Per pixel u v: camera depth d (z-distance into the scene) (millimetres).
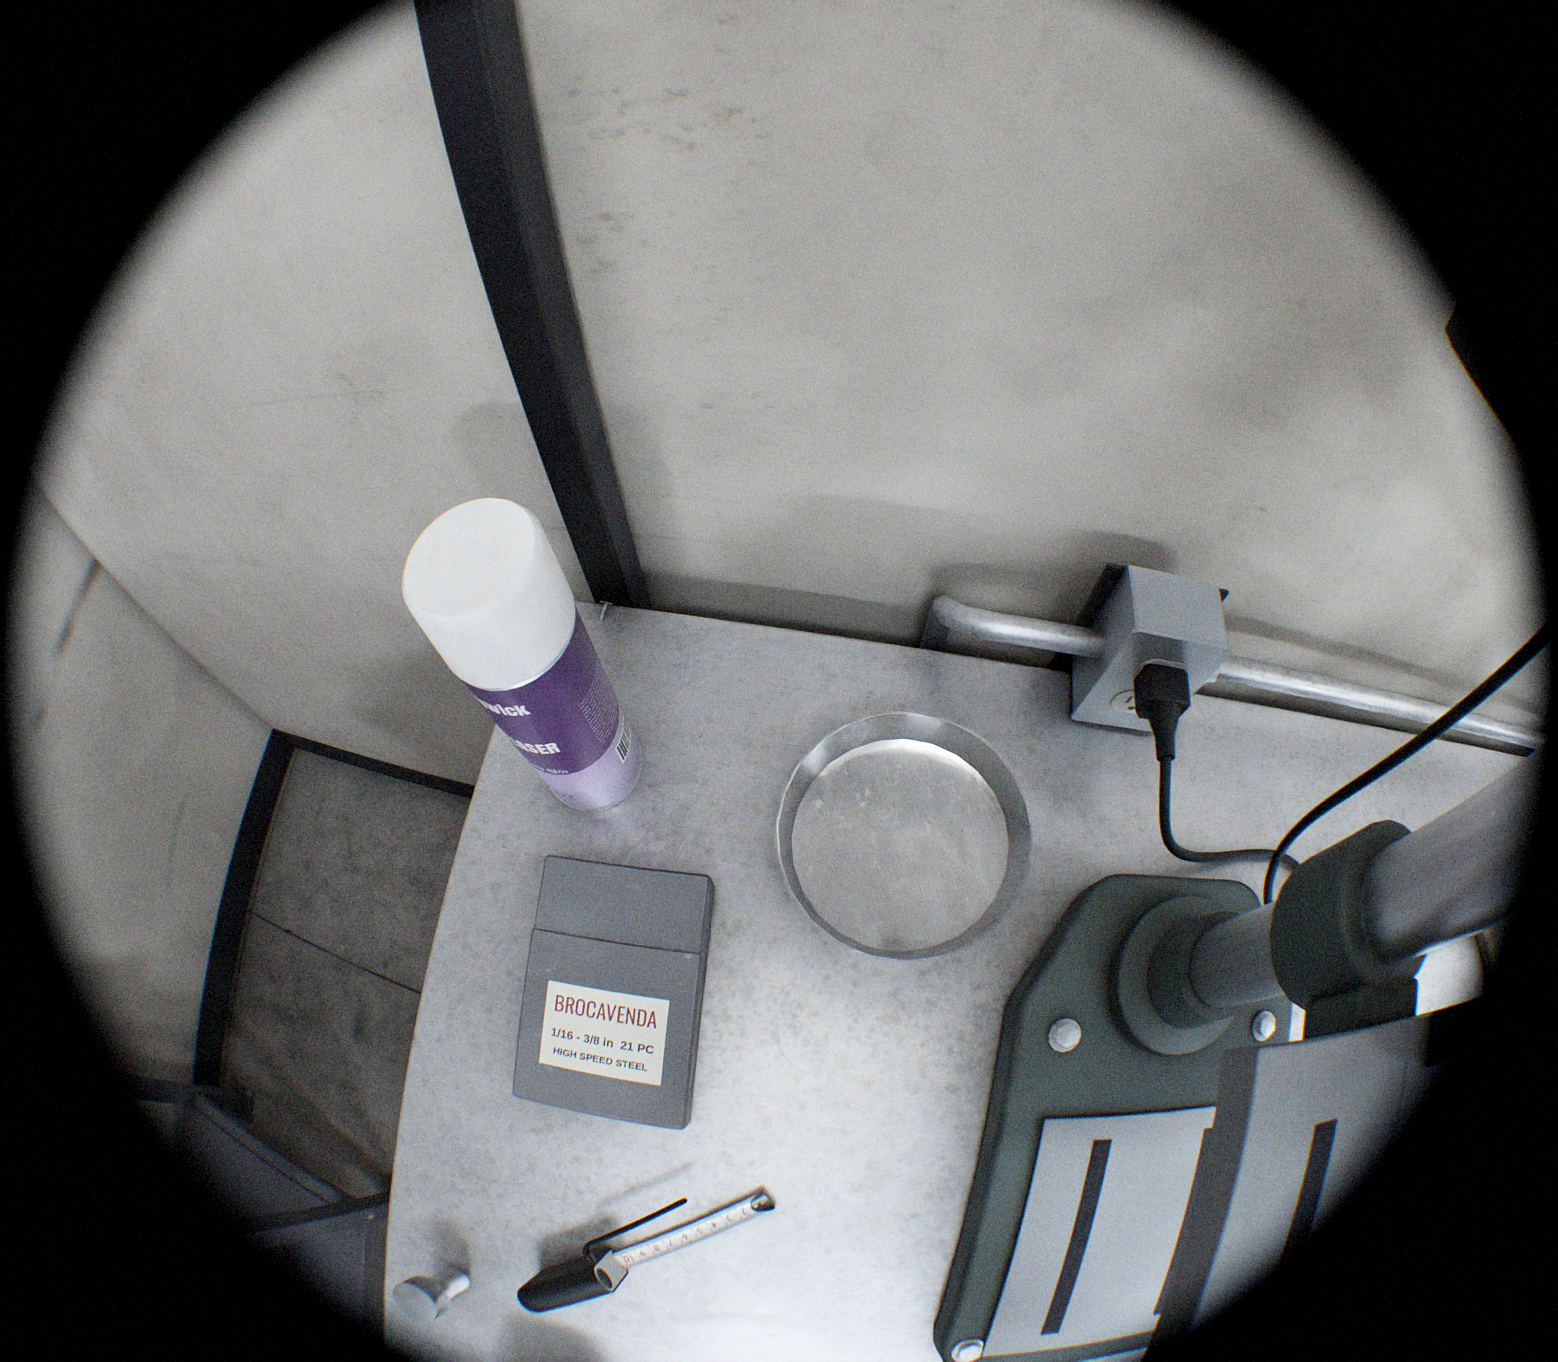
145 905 895
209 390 408
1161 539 416
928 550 480
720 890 418
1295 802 426
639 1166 336
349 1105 1050
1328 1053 137
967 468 406
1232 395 303
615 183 272
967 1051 367
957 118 218
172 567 715
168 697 991
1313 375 268
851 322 331
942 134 227
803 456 424
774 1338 275
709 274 317
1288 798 428
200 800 1097
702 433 421
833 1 176
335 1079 1075
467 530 269
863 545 489
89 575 734
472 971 391
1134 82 174
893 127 229
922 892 401
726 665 489
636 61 210
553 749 355
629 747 422
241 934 1206
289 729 1311
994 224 263
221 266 296
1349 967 170
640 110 234
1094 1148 300
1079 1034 337
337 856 1313
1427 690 463
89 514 616
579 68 212
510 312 306
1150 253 250
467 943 400
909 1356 262
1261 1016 327
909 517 455
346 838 1333
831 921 392
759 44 200
